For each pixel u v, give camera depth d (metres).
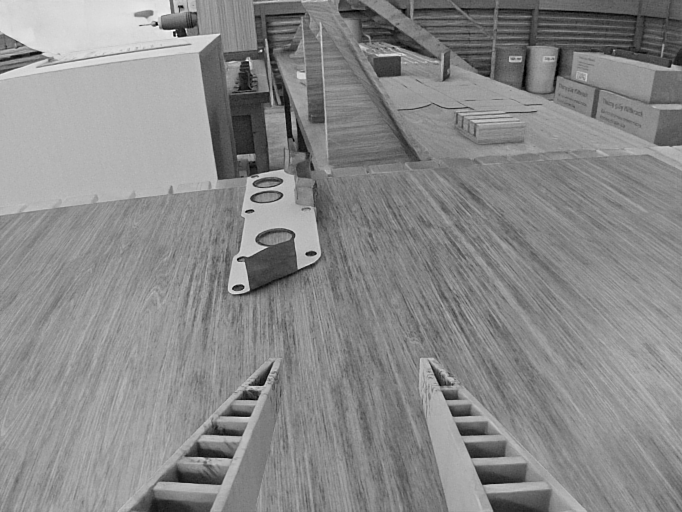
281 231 0.509
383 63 1.803
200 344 0.349
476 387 0.301
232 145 1.470
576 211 0.528
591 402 0.283
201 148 0.887
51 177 0.856
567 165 0.666
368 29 5.265
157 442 0.269
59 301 0.404
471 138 1.020
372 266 0.439
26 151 0.823
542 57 5.217
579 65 3.126
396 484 0.242
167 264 0.456
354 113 0.869
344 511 0.229
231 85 1.682
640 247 0.450
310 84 1.174
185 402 0.298
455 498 0.095
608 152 0.725
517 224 0.504
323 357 0.333
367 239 0.486
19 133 0.806
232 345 0.347
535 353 0.326
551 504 0.081
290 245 0.413
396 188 0.604
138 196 0.625
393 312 0.376
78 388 0.309
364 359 0.330
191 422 0.283
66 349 0.345
